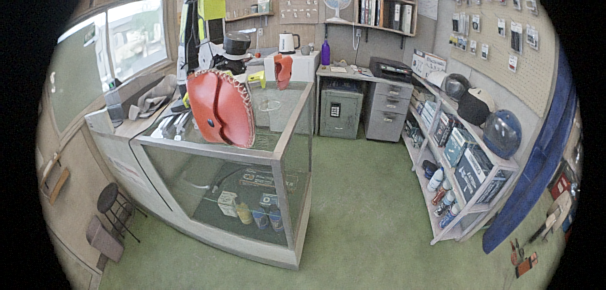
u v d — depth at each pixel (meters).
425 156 1.603
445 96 1.107
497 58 0.554
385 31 1.537
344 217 1.223
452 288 0.654
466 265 0.750
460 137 0.877
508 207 0.491
